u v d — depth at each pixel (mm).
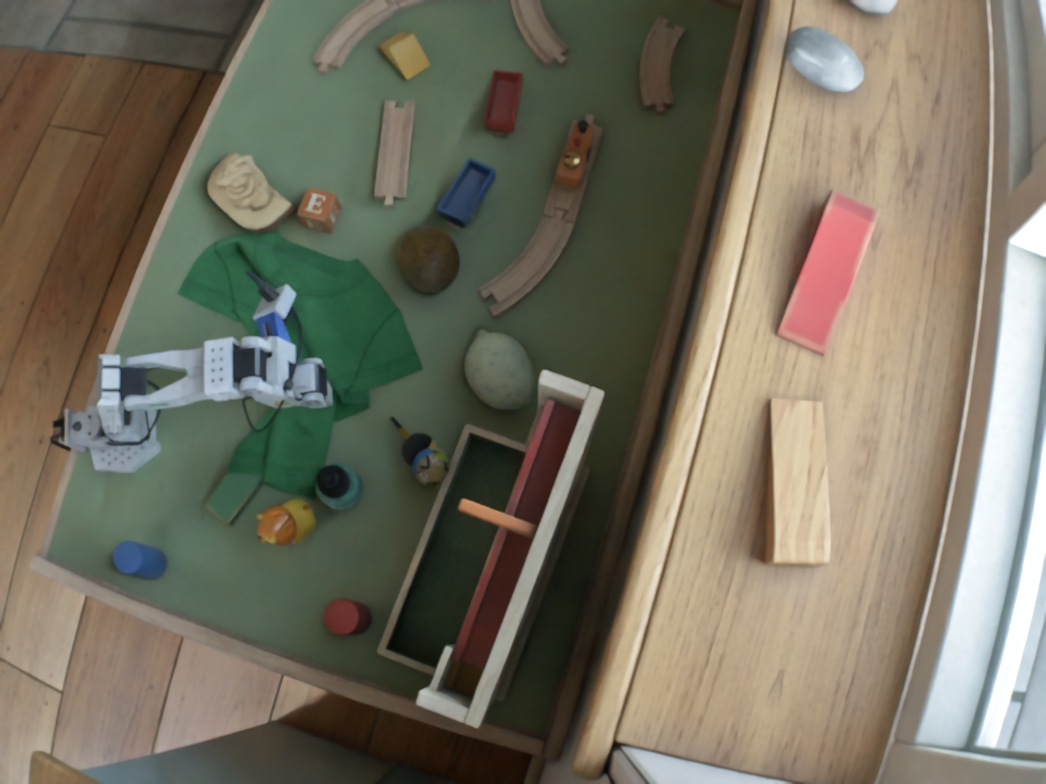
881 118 740
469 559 1085
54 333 1763
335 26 1276
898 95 746
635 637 643
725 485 667
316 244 1192
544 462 791
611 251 1183
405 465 1121
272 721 1558
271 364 918
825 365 688
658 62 1238
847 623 641
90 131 1878
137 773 900
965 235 713
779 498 641
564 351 1152
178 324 1169
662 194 1201
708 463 671
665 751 622
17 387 1737
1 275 1799
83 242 1811
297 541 1092
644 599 649
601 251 1183
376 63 1258
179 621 1059
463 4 1281
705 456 673
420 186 1209
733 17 1271
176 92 1894
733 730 624
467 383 1144
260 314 955
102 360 894
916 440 672
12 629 1616
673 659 638
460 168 1214
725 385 685
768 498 659
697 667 636
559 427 794
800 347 691
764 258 709
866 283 703
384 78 1251
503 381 1074
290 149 1227
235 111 1245
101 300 1779
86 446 1131
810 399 682
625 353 1150
